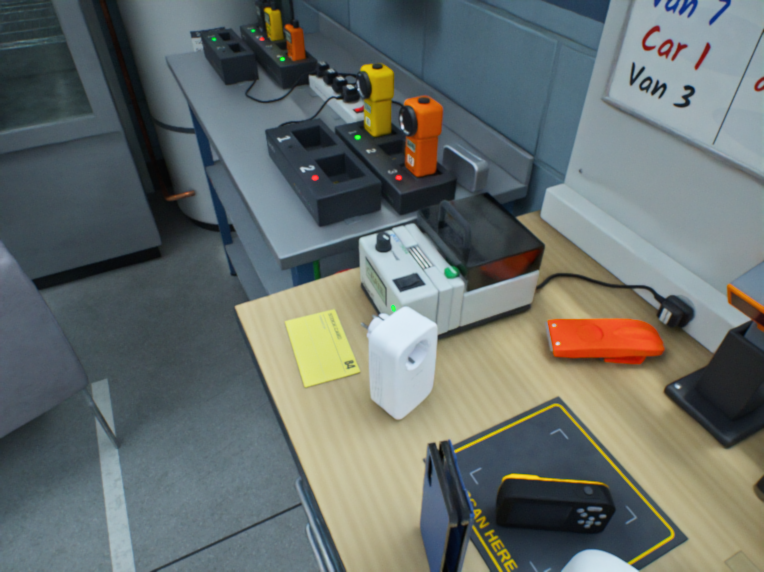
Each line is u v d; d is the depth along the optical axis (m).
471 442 0.634
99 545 1.392
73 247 2.035
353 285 0.847
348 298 0.824
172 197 2.213
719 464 0.613
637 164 0.800
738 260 0.702
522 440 0.635
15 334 1.190
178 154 2.153
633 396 0.684
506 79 1.067
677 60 0.686
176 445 1.609
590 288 0.837
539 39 0.954
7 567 1.353
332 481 0.601
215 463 1.564
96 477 1.534
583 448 0.627
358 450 0.630
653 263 0.784
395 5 1.369
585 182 0.907
